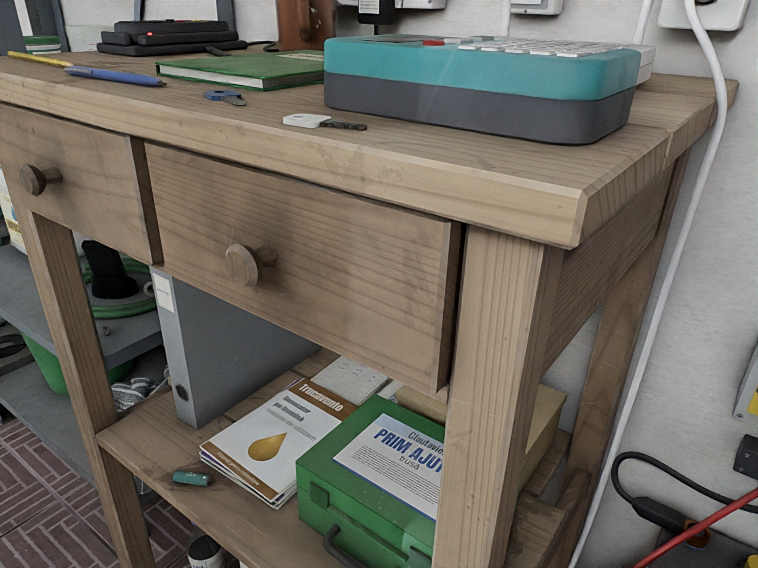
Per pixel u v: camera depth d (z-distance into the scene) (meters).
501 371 0.323
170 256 0.473
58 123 0.507
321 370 0.981
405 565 0.596
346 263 0.347
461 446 0.365
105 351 1.003
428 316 0.322
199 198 0.416
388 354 0.354
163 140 0.401
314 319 0.386
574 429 0.799
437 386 0.343
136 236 0.496
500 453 0.347
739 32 0.578
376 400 0.757
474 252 0.304
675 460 0.796
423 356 0.336
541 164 0.270
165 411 0.878
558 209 0.241
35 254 0.701
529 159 0.278
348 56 0.365
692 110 0.415
